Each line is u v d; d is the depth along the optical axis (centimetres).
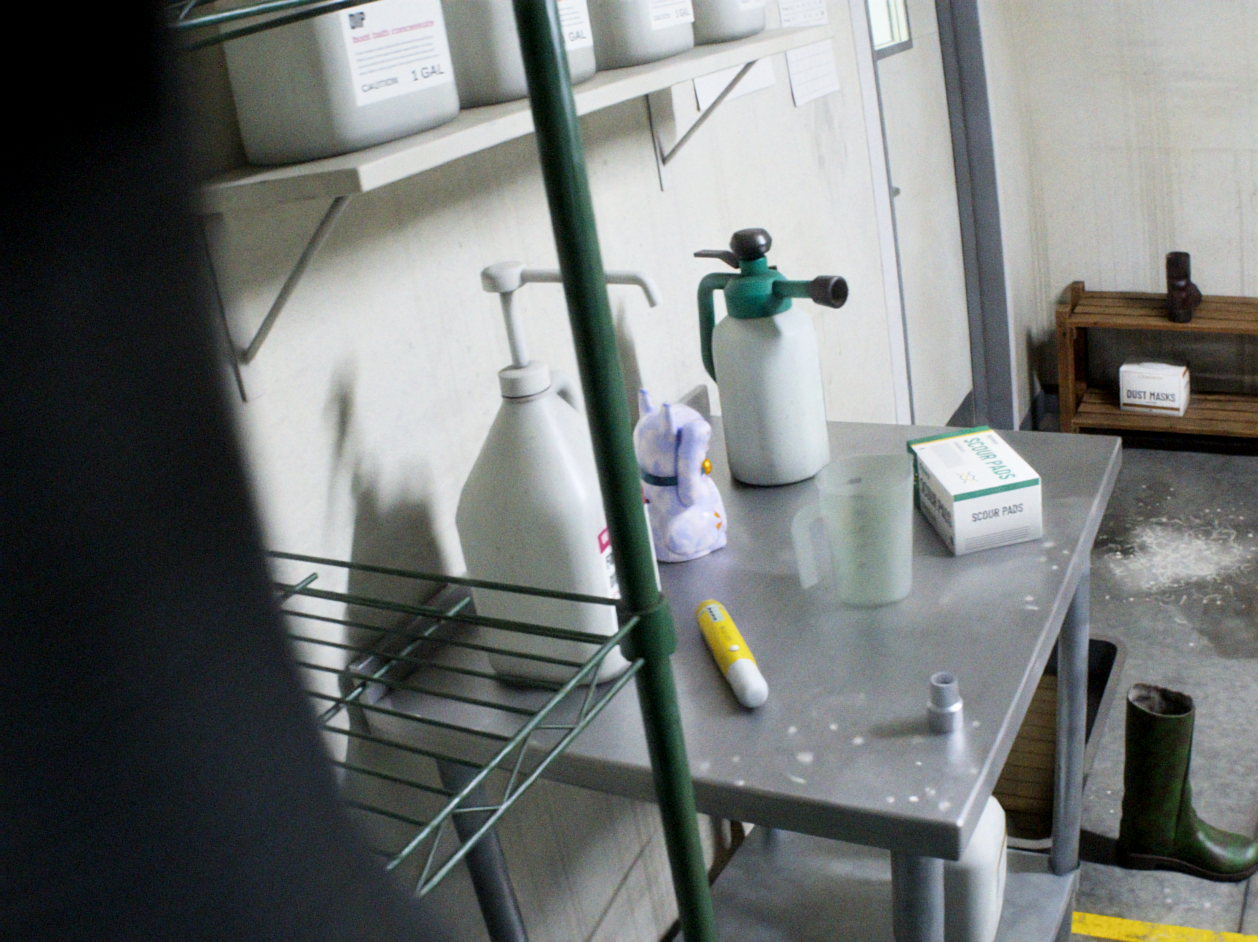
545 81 64.1
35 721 5.9
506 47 103.9
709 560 134.6
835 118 217.4
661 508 133.3
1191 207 335.8
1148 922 183.9
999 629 111.5
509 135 94.0
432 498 128.2
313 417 112.3
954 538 125.0
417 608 88.6
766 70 190.4
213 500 6.8
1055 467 140.9
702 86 172.2
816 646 114.8
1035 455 144.9
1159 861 193.5
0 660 5.7
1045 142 351.4
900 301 251.0
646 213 161.6
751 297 142.2
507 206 135.5
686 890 85.7
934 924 99.1
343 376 115.4
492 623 78.4
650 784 102.3
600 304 69.3
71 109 5.6
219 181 92.1
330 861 7.8
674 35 126.3
